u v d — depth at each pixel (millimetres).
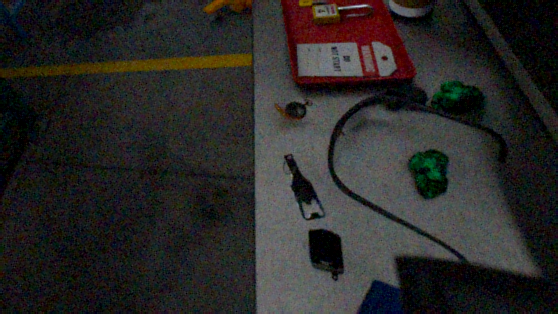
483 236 405
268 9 791
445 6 638
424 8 619
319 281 428
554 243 382
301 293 426
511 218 408
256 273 455
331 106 579
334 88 600
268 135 582
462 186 445
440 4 644
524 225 400
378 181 480
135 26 2343
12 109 1800
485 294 140
